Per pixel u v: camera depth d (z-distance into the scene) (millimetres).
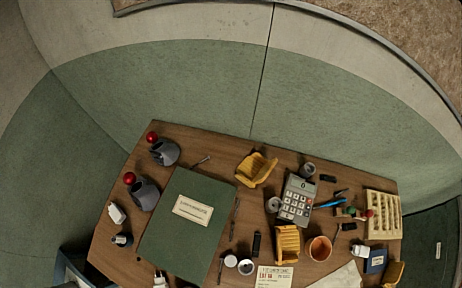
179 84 384
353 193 430
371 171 461
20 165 305
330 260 333
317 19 162
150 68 347
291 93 318
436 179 294
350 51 183
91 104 601
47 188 492
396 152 324
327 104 306
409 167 342
